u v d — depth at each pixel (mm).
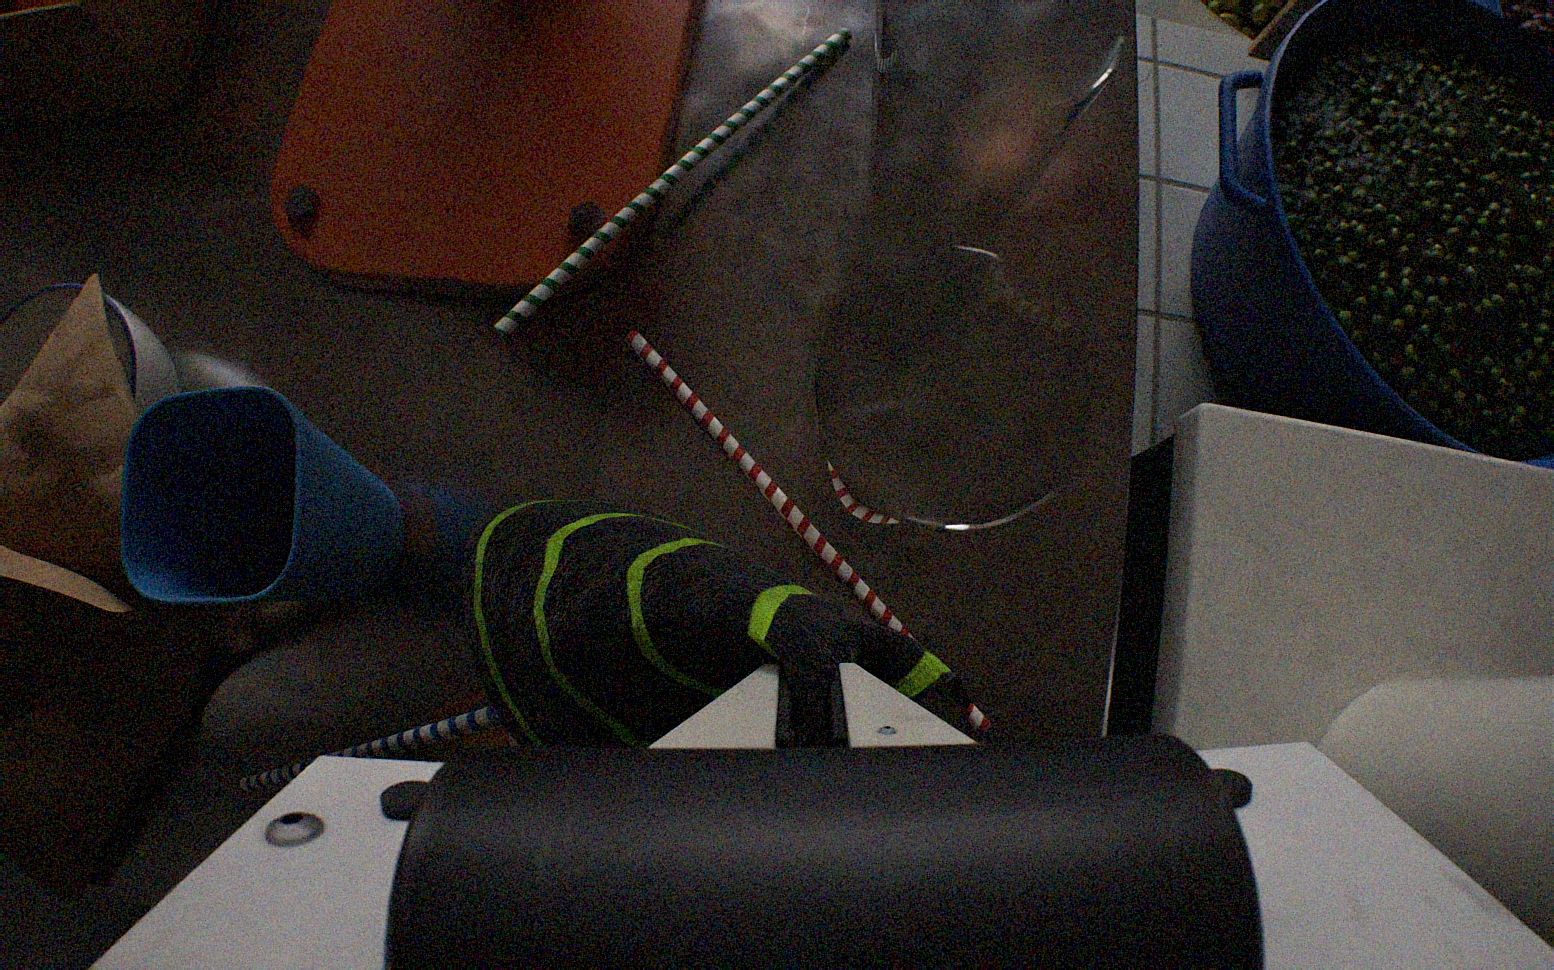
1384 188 412
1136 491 446
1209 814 59
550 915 55
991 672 332
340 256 339
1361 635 334
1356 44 448
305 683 330
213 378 348
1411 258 409
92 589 264
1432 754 253
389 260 338
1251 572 337
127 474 241
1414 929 60
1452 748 245
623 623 191
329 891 72
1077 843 58
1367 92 427
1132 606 422
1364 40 446
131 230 359
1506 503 342
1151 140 582
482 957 54
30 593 256
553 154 345
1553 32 630
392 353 349
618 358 349
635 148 345
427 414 346
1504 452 416
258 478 304
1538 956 53
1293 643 333
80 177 363
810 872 57
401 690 330
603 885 57
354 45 354
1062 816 60
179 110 368
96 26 299
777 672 163
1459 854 221
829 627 170
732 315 352
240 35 374
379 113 349
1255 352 492
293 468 316
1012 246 357
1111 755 66
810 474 342
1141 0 695
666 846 59
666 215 358
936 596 336
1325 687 331
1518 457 417
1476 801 222
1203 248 533
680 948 54
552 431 345
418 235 340
